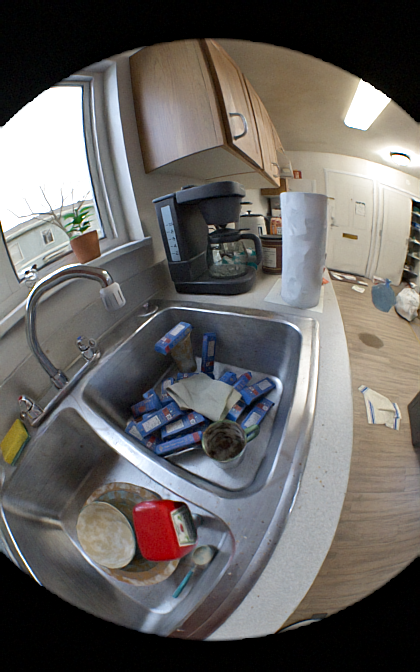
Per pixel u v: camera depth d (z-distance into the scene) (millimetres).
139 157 381
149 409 387
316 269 351
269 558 82
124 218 514
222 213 405
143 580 101
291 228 320
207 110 223
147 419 359
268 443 343
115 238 516
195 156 374
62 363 355
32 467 176
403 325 1471
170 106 222
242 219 702
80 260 383
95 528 176
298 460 167
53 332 328
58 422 257
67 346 365
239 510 135
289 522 113
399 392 910
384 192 1426
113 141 298
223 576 70
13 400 223
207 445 313
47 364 262
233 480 295
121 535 185
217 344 523
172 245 477
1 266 204
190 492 158
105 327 469
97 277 223
